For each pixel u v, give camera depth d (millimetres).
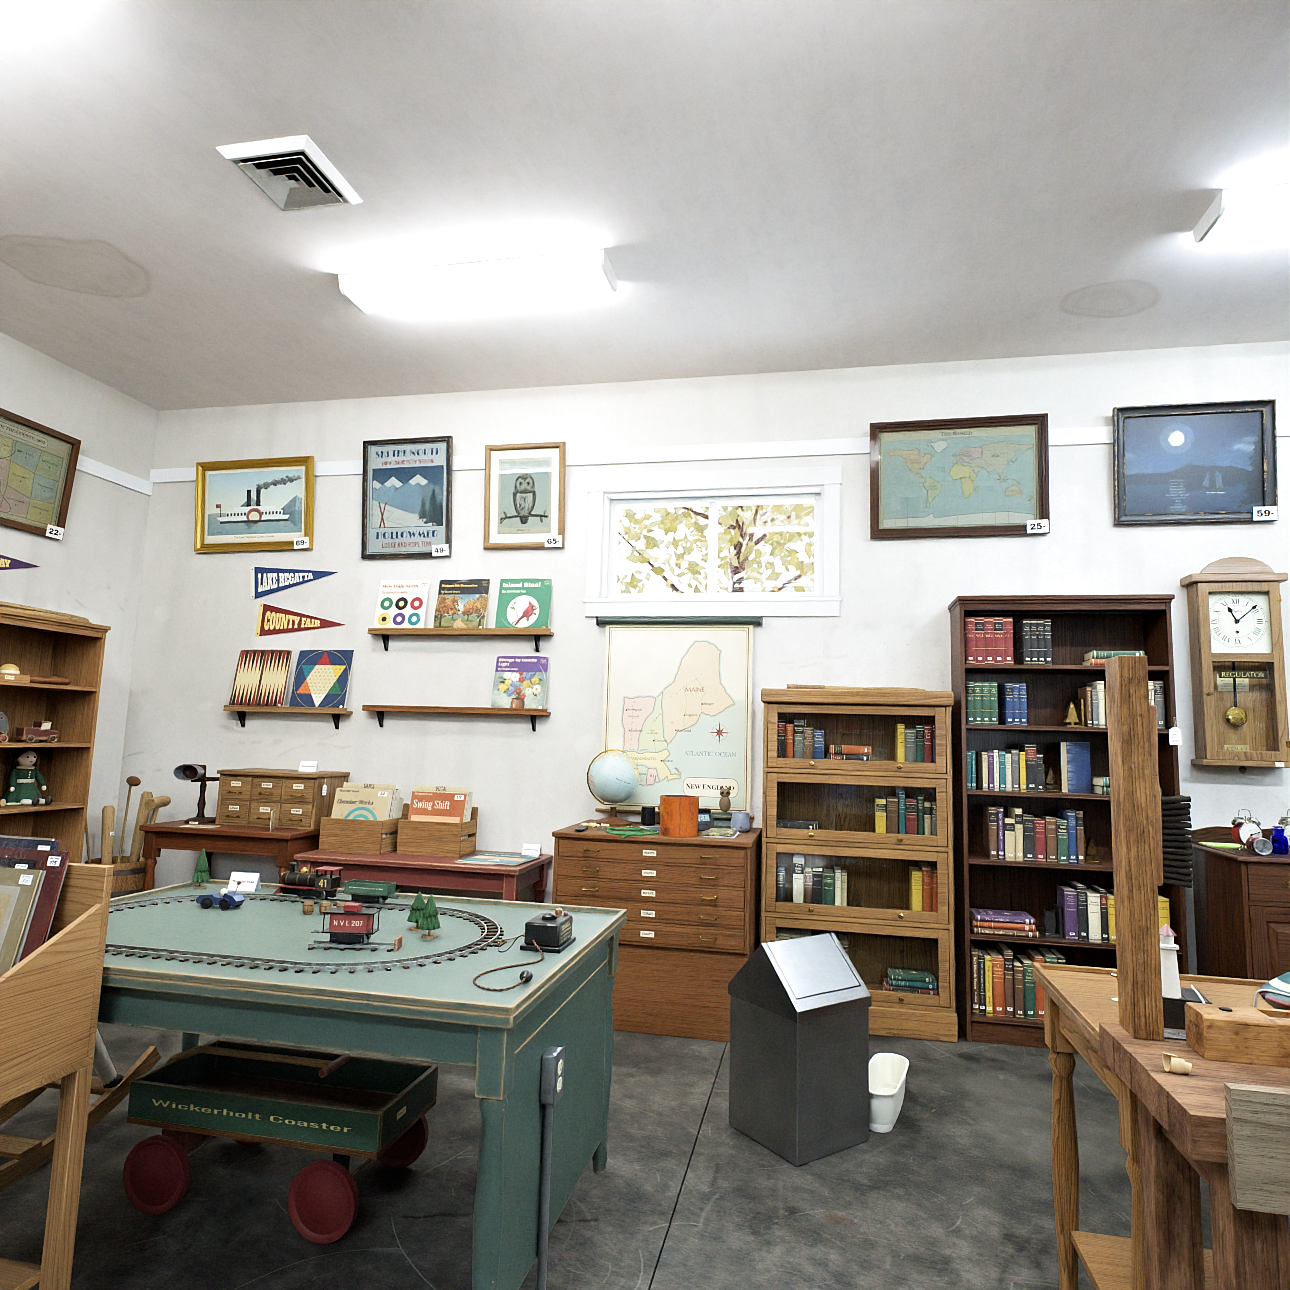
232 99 2666
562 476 4636
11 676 4104
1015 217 3147
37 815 4486
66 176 3067
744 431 4524
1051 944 3644
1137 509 4049
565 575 4632
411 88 2599
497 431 4829
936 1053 3516
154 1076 2364
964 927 3735
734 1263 2068
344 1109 2164
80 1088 1767
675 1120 2832
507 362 4502
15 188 3145
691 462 4564
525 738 4562
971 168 2887
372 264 3590
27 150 2933
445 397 4927
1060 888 3758
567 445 4728
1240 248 3299
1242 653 3787
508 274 3525
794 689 3971
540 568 4668
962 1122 2879
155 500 5260
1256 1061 1235
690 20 2324
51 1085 2702
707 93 2585
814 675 4285
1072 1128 1930
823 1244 2157
